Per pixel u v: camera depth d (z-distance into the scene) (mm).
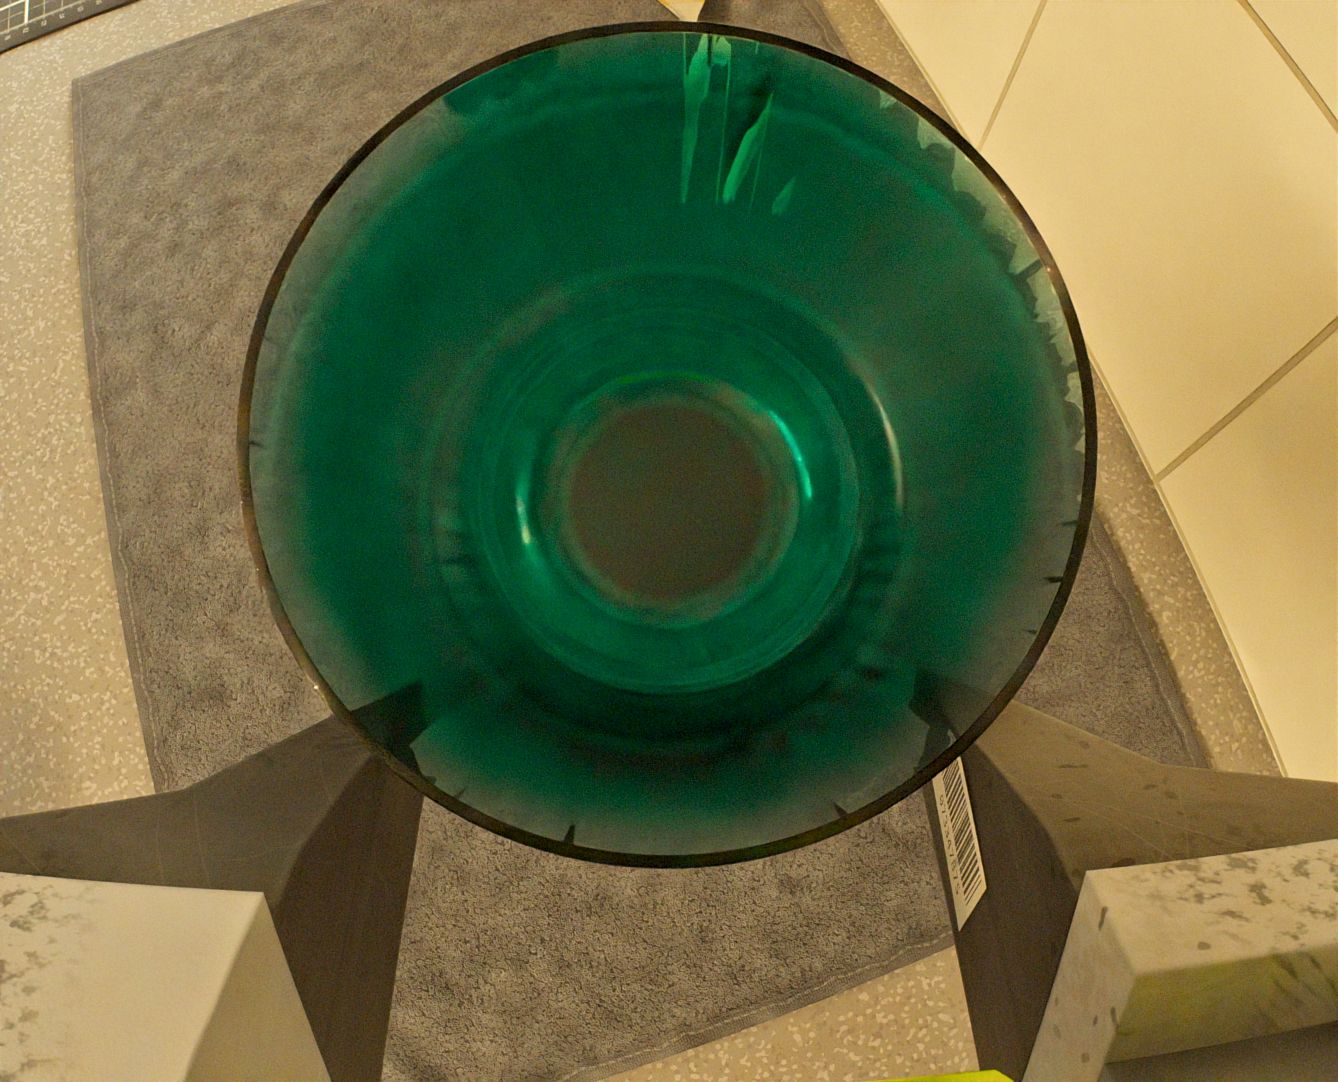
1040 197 359
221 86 392
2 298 361
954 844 109
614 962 290
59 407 346
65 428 344
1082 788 89
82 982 63
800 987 289
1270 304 262
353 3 408
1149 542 342
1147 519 345
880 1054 287
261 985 71
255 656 316
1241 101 243
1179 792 86
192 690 311
